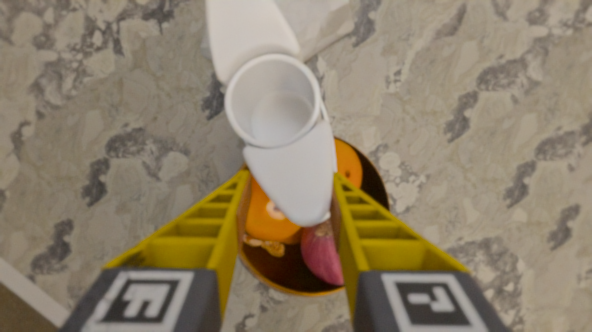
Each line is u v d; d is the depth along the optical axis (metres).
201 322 0.073
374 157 0.445
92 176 0.444
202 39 0.420
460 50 0.426
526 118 0.440
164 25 0.417
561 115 0.440
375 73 0.429
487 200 0.456
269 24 0.149
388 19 0.419
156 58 0.423
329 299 0.474
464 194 0.454
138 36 0.419
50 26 0.416
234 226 0.114
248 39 0.150
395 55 0.426
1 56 0.420
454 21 0.421
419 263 0.101
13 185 0.444
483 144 0.444
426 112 0.437
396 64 0.428
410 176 0.449
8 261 0.460
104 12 0.414
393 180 0.450
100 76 0.425
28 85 0.426
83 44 0.419
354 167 0.330
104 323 0.071
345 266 0.108
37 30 0.416
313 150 0.142
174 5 0.414
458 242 0.464
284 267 0.386
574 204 0.458
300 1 0.366
